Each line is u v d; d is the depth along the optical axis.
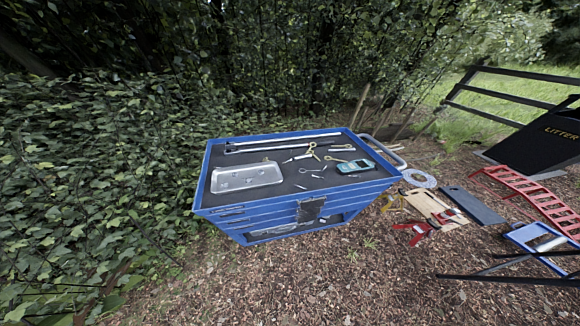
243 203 0.480
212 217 0.512
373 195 0.706
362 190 0.621
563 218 1.290
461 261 1.087
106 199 0.864
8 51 1.110
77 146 0.972
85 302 0.812
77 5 1.472
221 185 0.545
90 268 0.820
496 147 1.965
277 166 0.626
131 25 1.421
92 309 0.801
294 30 1.673
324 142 0.777
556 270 0.987
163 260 1.045
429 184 1.647
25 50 1.156
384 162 0.677
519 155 1.805
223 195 0.542
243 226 0.652
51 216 0.727
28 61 1.173
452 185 1.657
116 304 0.740
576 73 7.132
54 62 1.670
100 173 1.034
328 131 0.900
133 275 0.939
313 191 0.524
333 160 0.711
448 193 1.525
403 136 2.314
